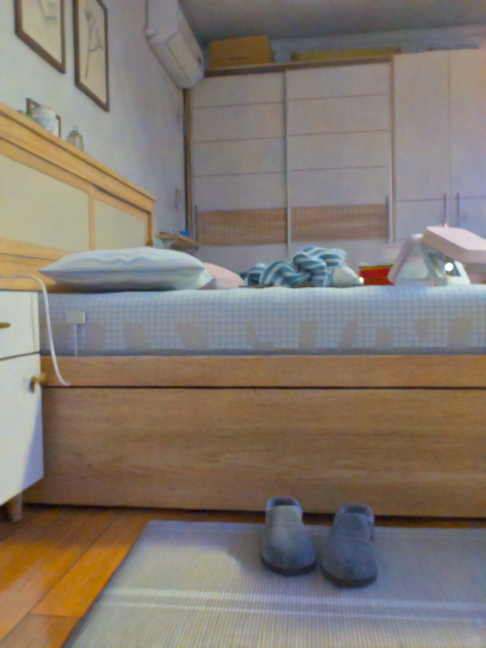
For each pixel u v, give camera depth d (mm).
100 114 2805
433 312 1312
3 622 902
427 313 1314
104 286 1512
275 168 4468
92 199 2189
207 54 5078
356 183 4357
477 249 1364
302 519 1308
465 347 1305
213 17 4527
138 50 3410
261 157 4480
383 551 1116
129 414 1366
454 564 1055
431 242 1433
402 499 1284
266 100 4457
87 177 2132
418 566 1050
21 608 944
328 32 4821
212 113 4520
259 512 1356
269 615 897
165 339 1401
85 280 1473
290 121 4408
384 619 879
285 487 1320
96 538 1222
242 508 1336
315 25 4692
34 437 1316
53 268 1454
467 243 1394
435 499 1274
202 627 867
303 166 4408
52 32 2278
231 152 4511
